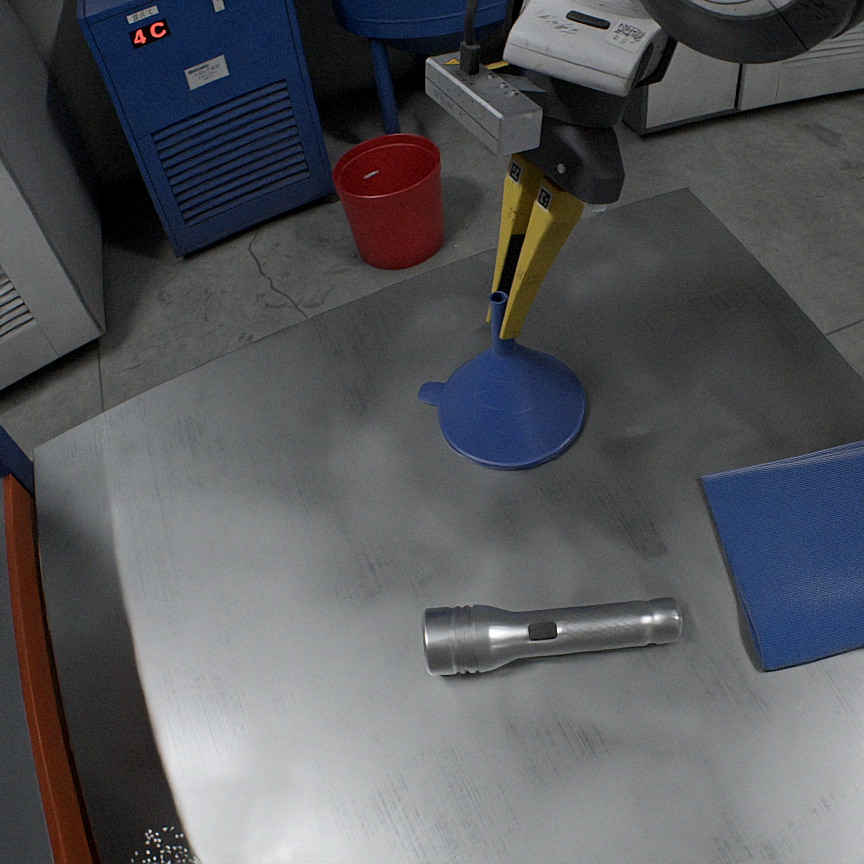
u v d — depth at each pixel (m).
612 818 0.476
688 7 0.267
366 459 0.620
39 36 1.714
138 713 0.509
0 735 0.483
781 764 0.491
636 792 0.485
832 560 0.560
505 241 0.513
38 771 0.471
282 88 1.771
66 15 1.709
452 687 0.524
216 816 0.472
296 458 0.622
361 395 0.653
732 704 0.514
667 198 0.778
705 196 2.065
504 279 0.534
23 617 0.540
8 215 1.349
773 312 0.693
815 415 0.634
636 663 0.531
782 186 2.094
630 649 0.536
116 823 0.464
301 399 0.653
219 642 0.540
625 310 0.696
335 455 0.622
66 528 0.590
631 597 0.556
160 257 2.021
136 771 0.485
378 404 0.647
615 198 0.444
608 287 0.711
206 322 1.870
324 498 0.602
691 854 0.462
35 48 1.695
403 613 0.552
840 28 0.299
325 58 2.259
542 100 0.414
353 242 1.997
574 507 0.594
